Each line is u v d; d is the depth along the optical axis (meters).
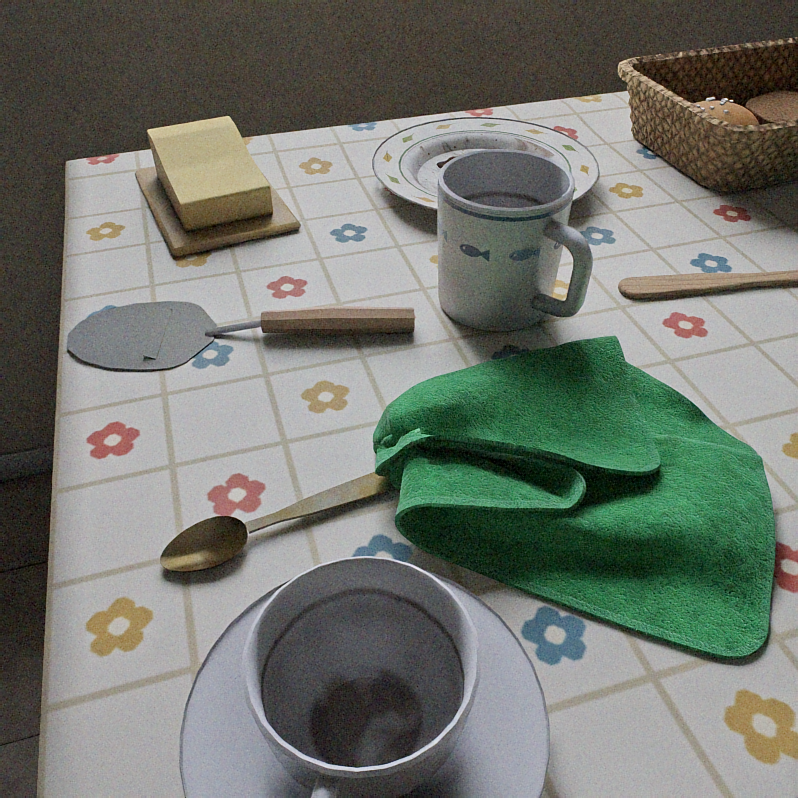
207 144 0.609
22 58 0.975
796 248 0.567
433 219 0.602
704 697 0.306
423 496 0.348
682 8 1.197
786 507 0.380
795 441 0.415
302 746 0.273
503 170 0.494
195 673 0.315
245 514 0.378
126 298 0.521
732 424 0.425
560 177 0.470
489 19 1.119
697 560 0.345
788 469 0.400
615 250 0.566
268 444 0.414
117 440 0.418
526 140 0.682
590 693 0.307
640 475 0.371
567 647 0.323
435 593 0.276
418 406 0.393
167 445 0.414
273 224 0.582
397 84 1.140
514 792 0.263
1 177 1.060
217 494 0.388
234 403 0.439
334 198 0.629
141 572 0.353
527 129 0.693
